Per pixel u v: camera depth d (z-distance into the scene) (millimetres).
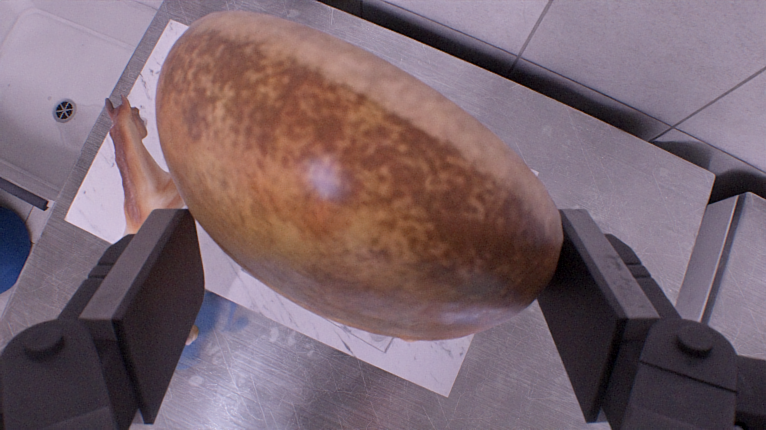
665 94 575
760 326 534
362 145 71
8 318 523
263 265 89
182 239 104
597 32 530
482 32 623
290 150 72
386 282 79
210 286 531
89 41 1153
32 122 1121
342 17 579
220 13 84
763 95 495
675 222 550
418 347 525
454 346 526
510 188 76
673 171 558
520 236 79
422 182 72
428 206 73
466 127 74
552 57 609
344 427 513
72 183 546
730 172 663
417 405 518
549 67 631
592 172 557
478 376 523
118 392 78
